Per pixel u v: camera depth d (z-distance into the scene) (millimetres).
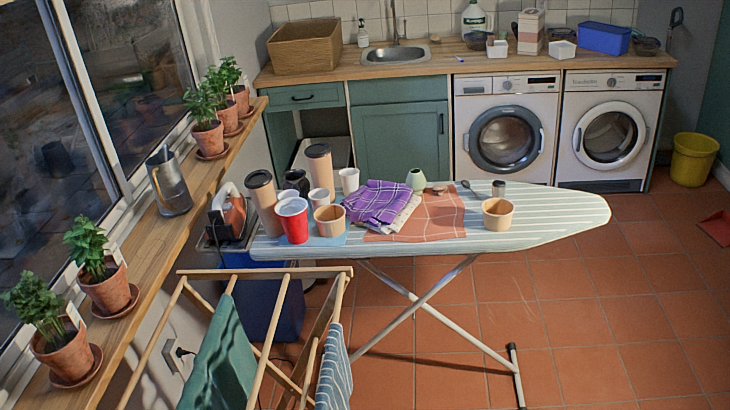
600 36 2650
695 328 2125
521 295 2455
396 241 1478
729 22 2820
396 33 3071
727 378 1880
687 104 3285
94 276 1182
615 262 2565
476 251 1428
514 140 3313
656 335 2129
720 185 3039
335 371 1070
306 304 2566
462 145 2966
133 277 1351
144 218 1606
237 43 2571
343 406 1131
